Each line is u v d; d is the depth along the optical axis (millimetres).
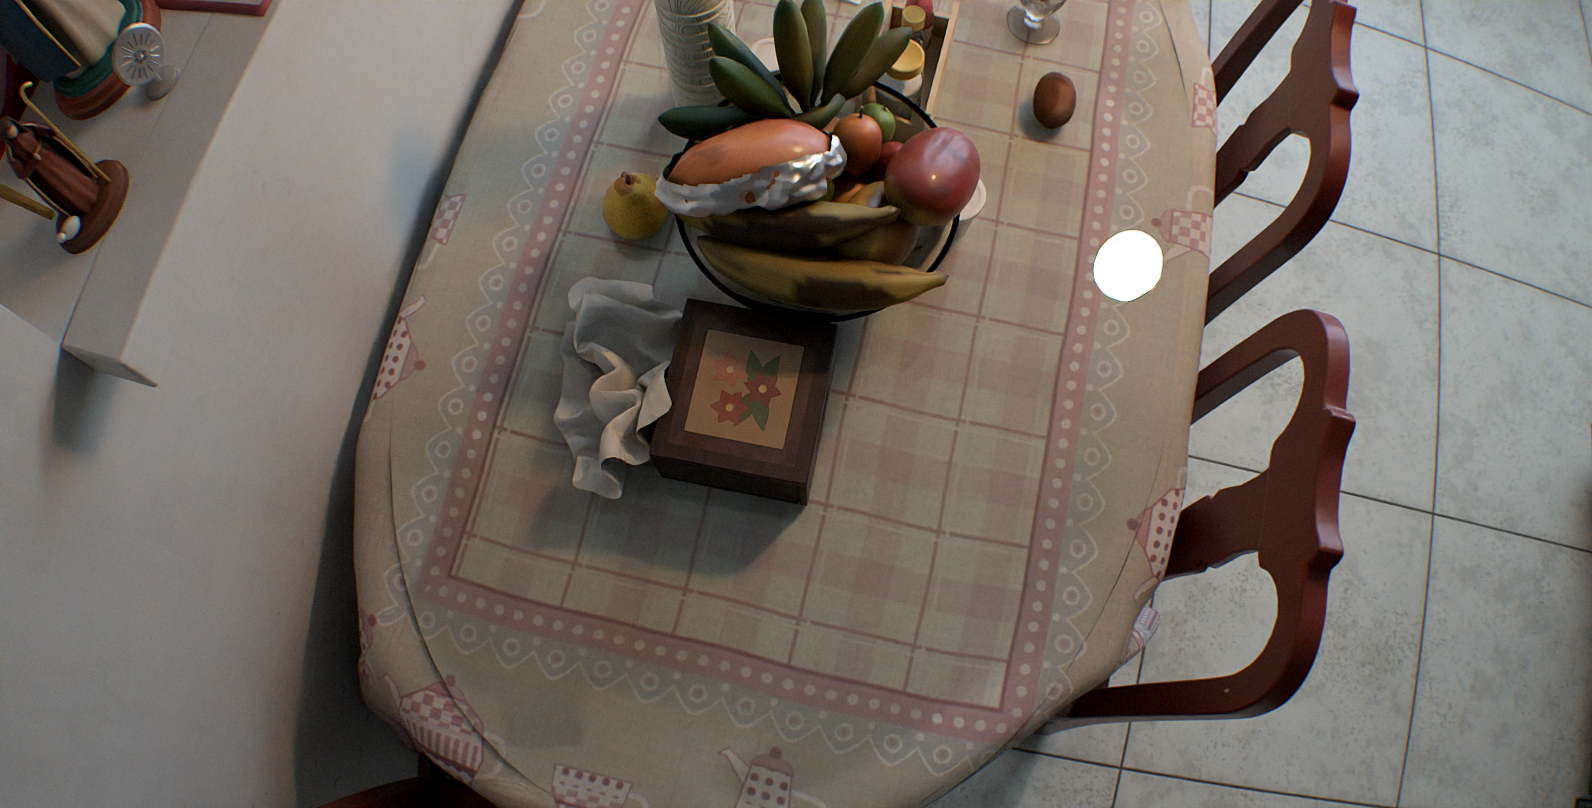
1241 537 1037
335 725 1303
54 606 721
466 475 1155
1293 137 2132
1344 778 1747
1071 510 1135
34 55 667
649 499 1145
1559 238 2065
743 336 1095
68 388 705
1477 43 2224
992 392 1174
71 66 696
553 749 1069
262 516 1048
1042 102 1231
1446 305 2016
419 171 1247
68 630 742
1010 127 1272
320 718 1256
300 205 999
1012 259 1220
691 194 1010
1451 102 2168
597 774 1060
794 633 1102
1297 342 1007
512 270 1225
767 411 1071
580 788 1054
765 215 1033
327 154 1026
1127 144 1264
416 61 1162
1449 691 1785
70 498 728
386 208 1186
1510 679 1784
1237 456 1930
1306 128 1072
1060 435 1159
